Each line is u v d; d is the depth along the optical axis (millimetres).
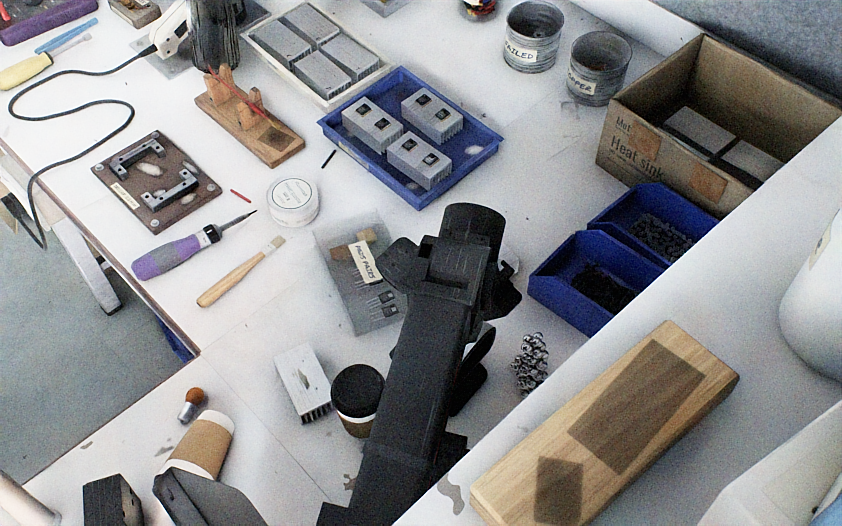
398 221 1237
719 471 409
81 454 1041
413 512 400
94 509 906
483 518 393
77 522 994
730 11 1288
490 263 721
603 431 400
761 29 1268
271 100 1390
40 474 1029
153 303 1166
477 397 1069
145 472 1025
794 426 421
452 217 800
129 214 1256
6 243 2277
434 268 706
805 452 325
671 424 401
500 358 1100
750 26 1278
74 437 1952
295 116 1367
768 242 485
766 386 434
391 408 641
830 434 329
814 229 490
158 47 1426
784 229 490
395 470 615
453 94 1388
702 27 1341
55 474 1028
